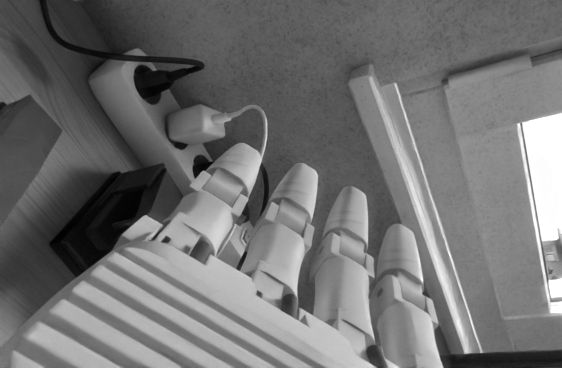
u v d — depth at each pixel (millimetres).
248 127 576
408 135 614
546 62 519
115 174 451
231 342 53
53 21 430
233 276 82
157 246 75
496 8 437
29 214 371
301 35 490
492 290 783
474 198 651
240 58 520
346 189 170
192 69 445
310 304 771
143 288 53
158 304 51
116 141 472
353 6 461
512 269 719
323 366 59
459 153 614
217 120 470
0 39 377
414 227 583
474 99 561
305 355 59
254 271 100
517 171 611
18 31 394
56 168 402
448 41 464
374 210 619
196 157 529
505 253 702
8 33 385
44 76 409
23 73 391
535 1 427
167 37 522
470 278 776
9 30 386
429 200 672
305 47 497
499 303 773
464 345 714
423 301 135
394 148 519
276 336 59
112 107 457
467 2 439
